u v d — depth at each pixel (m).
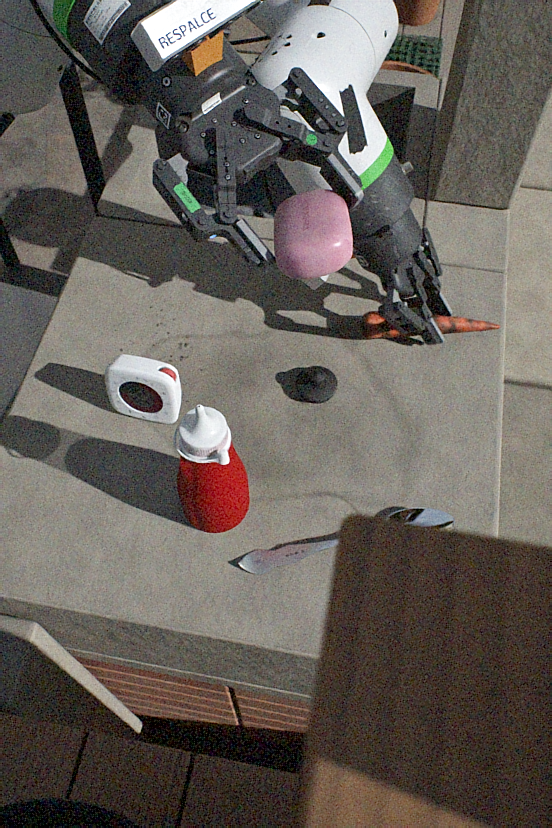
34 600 0.712
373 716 0.123
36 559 0.731
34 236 2.117
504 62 0.804
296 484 0.773
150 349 0.863
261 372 0.846
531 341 1.365
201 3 0.438
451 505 0.760
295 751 1.380
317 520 0.752
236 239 0.511
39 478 0.777
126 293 0.907
